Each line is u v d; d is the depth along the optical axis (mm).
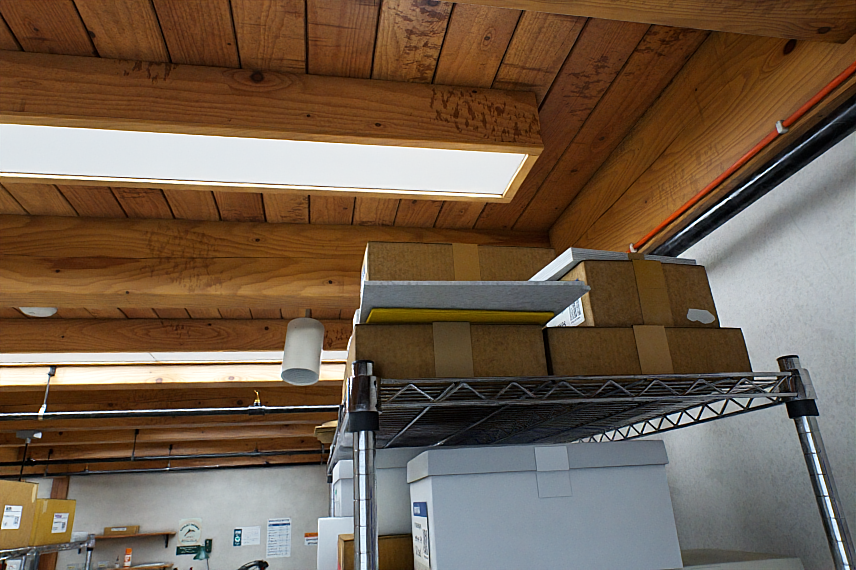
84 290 1677
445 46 1187
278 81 1217
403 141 1222
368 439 632
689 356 795
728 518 1172
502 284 642
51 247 1705
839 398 928
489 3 785
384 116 1232
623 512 680
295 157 1276
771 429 1065
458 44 1183
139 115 1129
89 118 1106
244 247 1812
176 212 1763
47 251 1699
